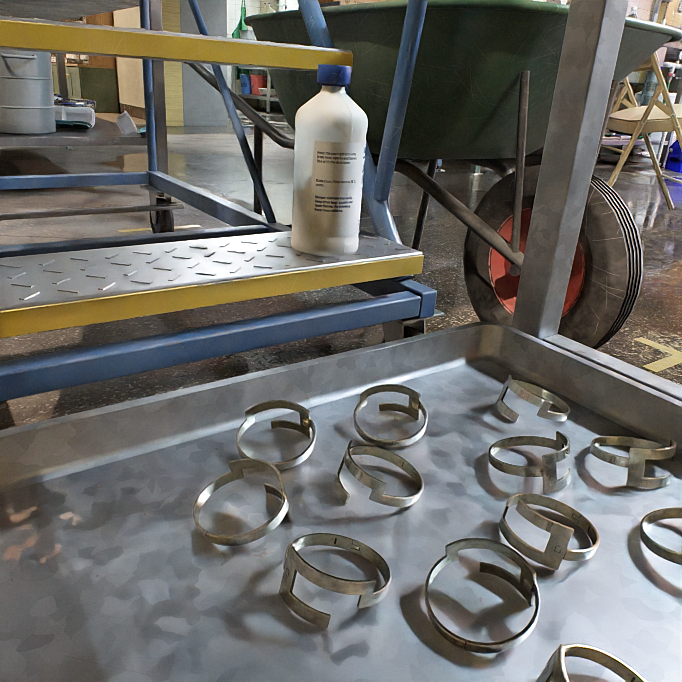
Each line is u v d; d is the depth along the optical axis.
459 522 0.416
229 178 2.888
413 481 0.456
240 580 0.356
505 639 0.329
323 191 0.731
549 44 0.883
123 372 0.633
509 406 0.575
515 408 0.572
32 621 0.320
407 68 0.806
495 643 0.313
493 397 0.590
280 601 0.344
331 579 0.322
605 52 0.583
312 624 0.330
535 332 0.691
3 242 1.642
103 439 0.453
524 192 1.052
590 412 0.574
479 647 0.315
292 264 0.731
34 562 0.358
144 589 0.345
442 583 0.364
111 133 2.338
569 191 0.628
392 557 0.381
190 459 0.464
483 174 3.631
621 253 0.936
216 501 0.421
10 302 0.560
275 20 1.181
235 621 0.329
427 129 1.024
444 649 0.321
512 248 1.042
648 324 1.357
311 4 0.953
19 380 0.575
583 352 0.665
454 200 1.100
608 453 0.475
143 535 0.385
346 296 1.403
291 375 0.537
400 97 0.825
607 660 0.309
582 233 0.977
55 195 2.269
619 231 0.935
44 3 2.302
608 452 0.477
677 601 0.361
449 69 0.916
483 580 0.368
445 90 0.948
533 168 1.041
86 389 0.925
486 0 0.806
